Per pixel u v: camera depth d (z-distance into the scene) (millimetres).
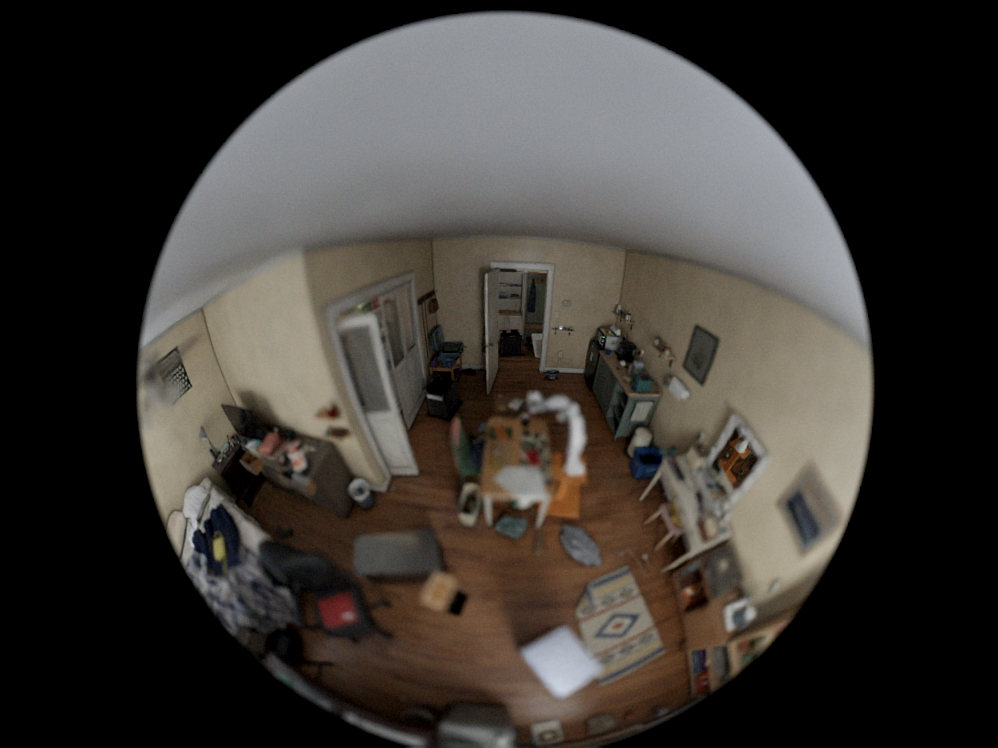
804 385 675
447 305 4273
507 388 4400
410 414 3450
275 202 241
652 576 1545
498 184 561
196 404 1127
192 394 1057
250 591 538
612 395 3335
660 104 81
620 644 1010
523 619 1368
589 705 509
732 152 90
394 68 53
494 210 1065
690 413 2148
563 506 2395
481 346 4706
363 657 791
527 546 2015
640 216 720
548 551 1959
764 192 117
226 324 1278
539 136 240
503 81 101
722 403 1639
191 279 245
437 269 3905
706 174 187
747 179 121
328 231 852
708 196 268
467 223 1685
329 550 1655
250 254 533
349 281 1704
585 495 2515
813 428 559
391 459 2514
